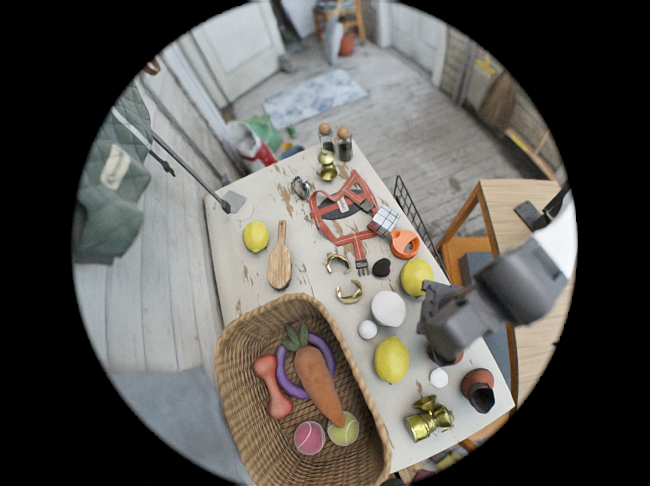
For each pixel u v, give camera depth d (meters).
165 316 0.413
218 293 0.637
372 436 0.414
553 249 0.203
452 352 0.243
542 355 0.457
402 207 0.837
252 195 0.765
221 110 2.192
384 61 2.071
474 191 0.732
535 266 0.198
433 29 1.514
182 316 0.465
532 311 0.192
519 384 0.447
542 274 0.194
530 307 0.193
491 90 1.175
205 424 0.248
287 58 2.147
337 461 0.398
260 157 1.330
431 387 0.451
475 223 1.232
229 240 0.705
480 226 1.219
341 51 2.171
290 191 0.741
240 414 0.375
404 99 1.768
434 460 0.787
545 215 0.503
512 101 1.068
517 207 0.618
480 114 1.360
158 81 0.755
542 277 0.193
